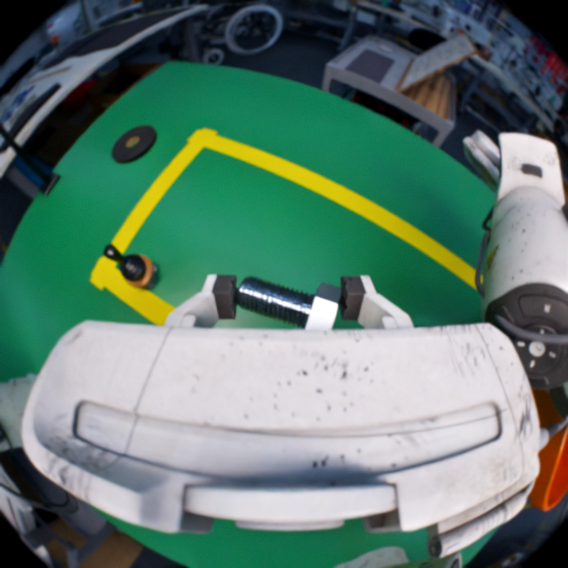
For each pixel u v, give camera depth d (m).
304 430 0.065
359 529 0.310
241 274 0.402
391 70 0.607
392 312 0.111
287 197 0.436
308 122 0.485
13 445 0.158
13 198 1.284
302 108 0.496
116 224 0.410
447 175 0.482
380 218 0.439
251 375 0.078
